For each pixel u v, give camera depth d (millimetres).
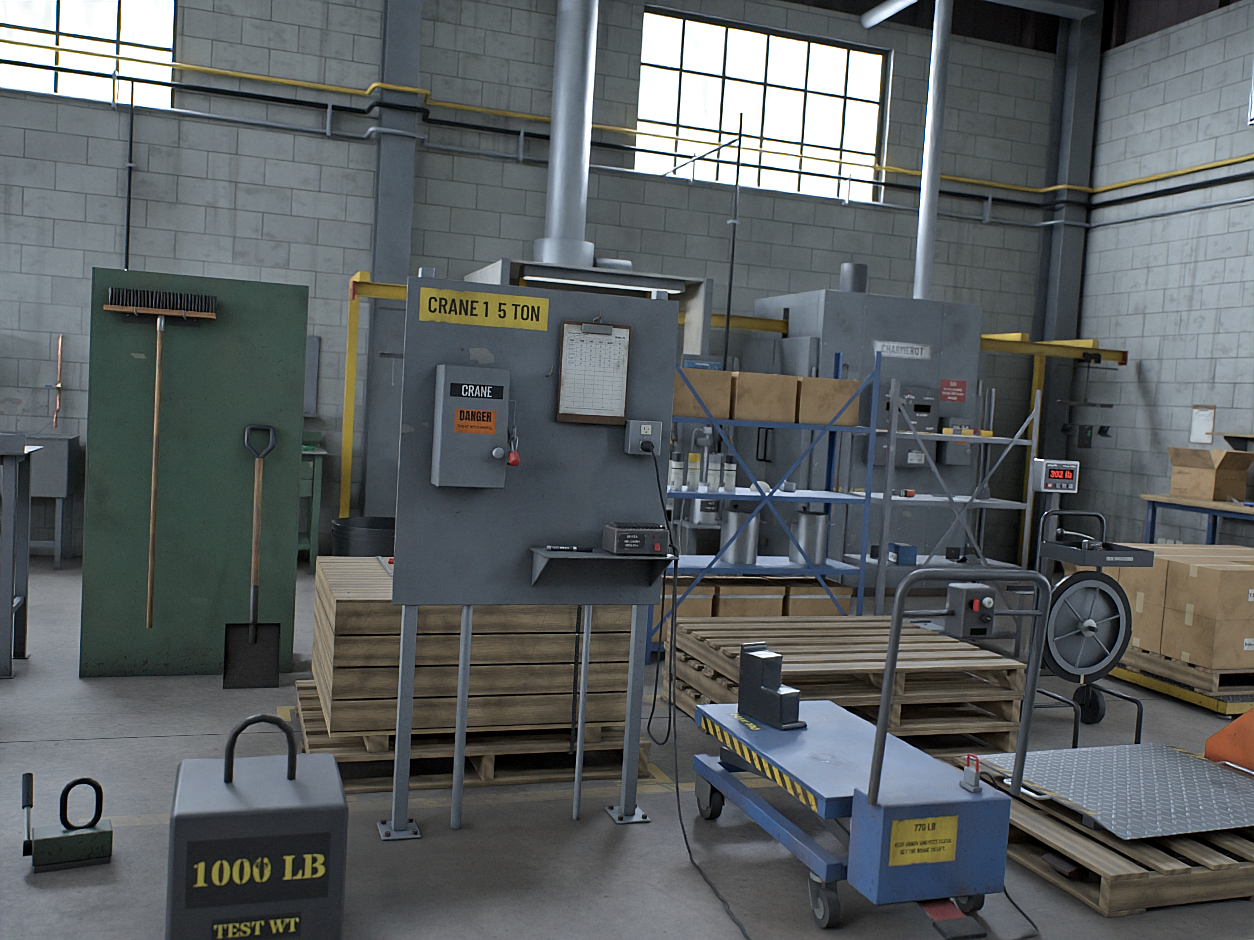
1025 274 10745
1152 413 9796
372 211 8734
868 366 8446
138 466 5024
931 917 2881
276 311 5163
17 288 7982
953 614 2835
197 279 5043
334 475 8797
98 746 4116
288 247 8554
